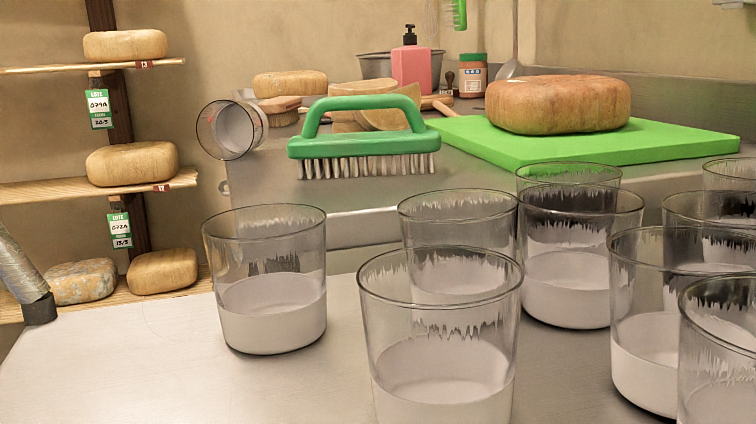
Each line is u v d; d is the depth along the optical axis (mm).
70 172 1864
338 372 414
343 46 1960
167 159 1665
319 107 776
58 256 1917
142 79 1846
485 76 1565
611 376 393
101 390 409
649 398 347
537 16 1407
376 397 342
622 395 372
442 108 1269
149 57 1597
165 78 1861
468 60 1548
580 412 358
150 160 1640
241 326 435
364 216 640
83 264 1803
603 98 855
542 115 853
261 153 982
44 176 1850
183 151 1926
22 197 1599
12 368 443
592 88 854
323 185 752
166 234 1978
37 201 1587
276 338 435
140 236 1915
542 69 1367
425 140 763
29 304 505
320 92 1647
